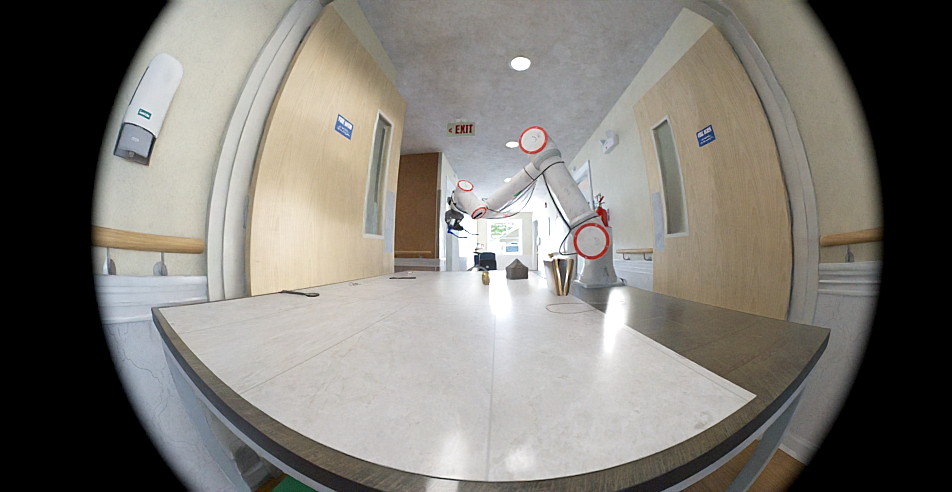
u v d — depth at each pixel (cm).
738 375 11.4
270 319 28.7
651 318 36.0
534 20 114.7
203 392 7.4
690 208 103.2
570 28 117.7
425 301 58.8
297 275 69.6
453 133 250.3
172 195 22.5
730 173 71.6
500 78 181.6
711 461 5.6
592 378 19.5
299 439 8.3
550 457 9.9
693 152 95.8
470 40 135.8
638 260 182.9
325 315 37.7
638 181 179.9
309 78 64.8
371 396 16.0
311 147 74.7
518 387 19.3
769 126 43.7
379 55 130.5
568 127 264.1
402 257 334.3
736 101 57.1
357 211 109.6
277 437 7.4
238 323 22.5
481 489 7.7
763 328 17.1
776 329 14.7
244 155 46.5
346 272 99.8
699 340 22.1
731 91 58.0
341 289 67.2
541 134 80.5
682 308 38.4
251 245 49.8
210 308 23.1
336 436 9.9
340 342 26.7
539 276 122.1
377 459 8.9
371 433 11.3
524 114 241.7
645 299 51.8
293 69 55.1
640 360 21.2
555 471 8.6
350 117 96.9
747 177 61.3
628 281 198.5
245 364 13.7
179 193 25.1
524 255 869.1
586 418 13.4
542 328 37.2
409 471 8.5
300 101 63.7
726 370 13.2
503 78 181.5
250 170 51.0
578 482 7.5
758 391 7.7
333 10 62.0
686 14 68.3
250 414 8.0
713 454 5.6
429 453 10.3
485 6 104.3
